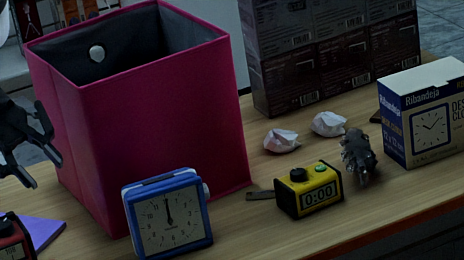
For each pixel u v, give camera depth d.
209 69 1.738
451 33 4.633
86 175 1.768
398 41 2.143
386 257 2.096
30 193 1.951
